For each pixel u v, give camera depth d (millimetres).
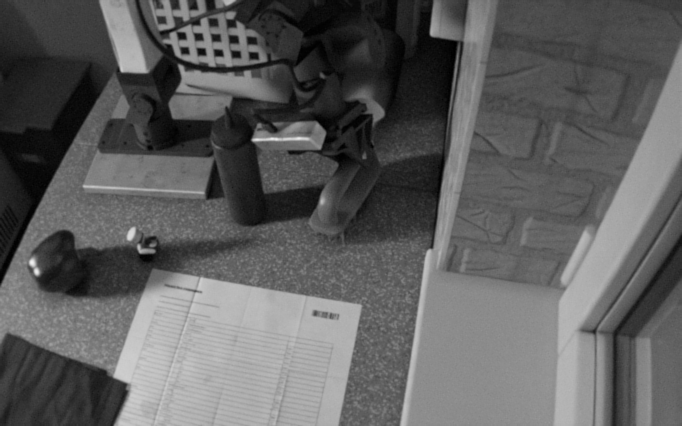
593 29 390
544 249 601
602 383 482
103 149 951
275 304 822
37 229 895
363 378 762
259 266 857
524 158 507
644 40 384
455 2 799
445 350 612
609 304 474
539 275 638
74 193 935
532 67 430
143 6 755
